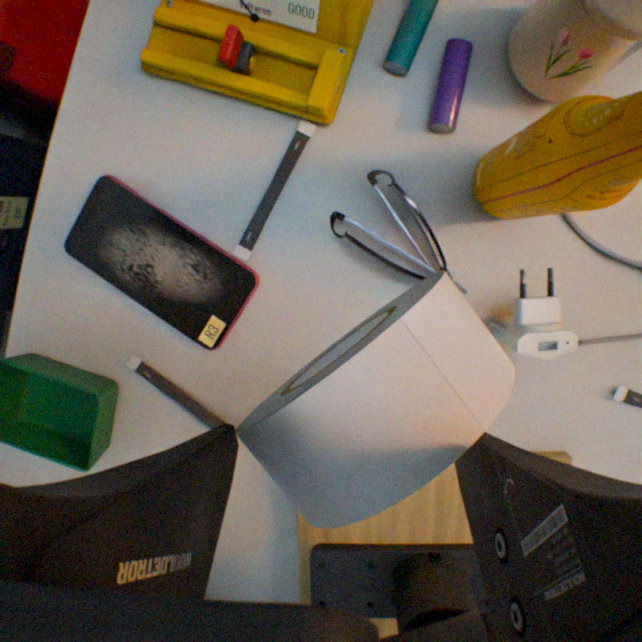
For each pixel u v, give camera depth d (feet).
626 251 1.105
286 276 1.160
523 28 0.929
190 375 1.217
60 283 1.194
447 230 1.122
